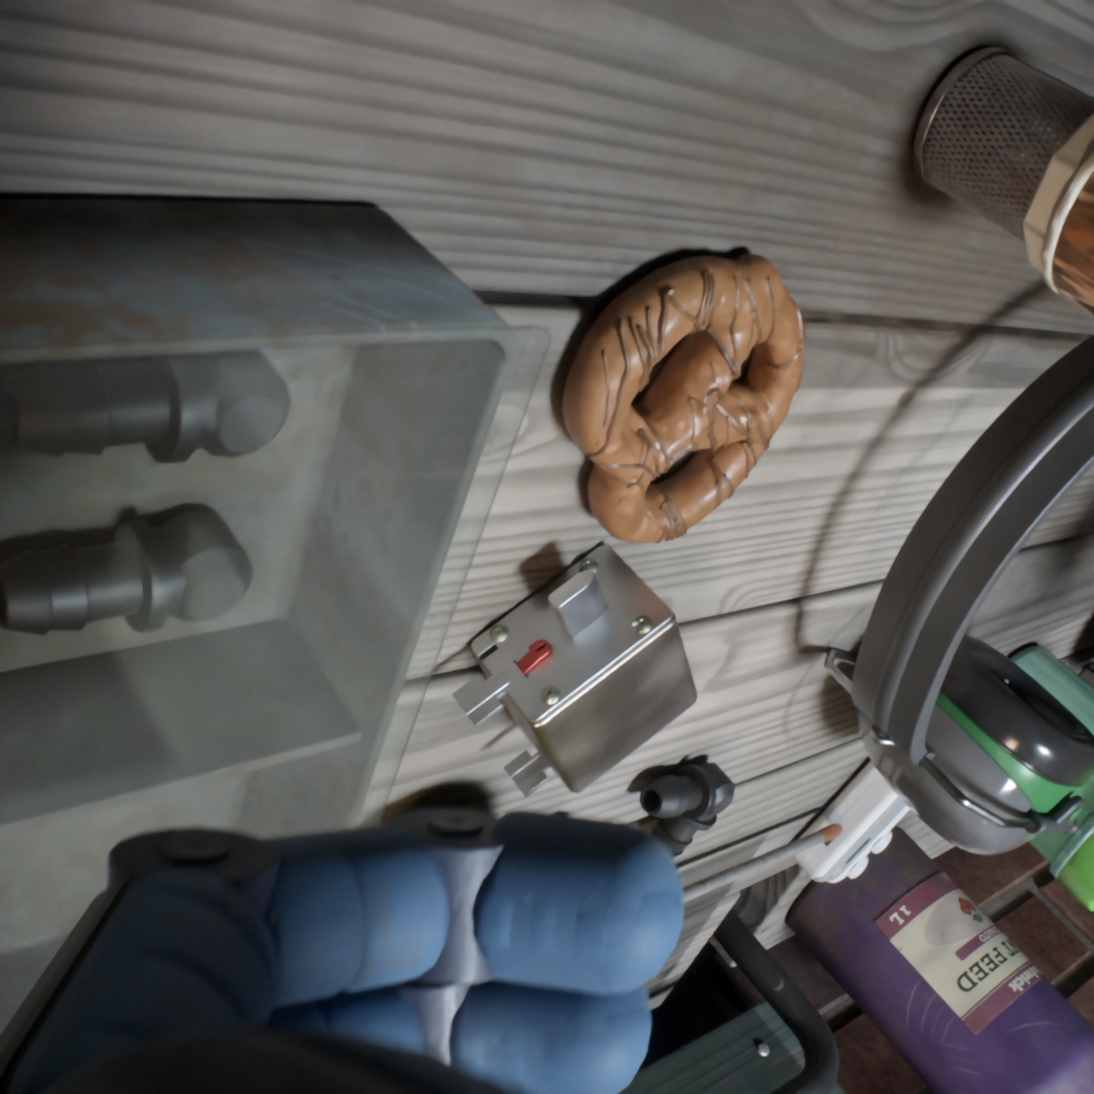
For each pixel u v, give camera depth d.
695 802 0.414
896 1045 0.622
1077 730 0.469
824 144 0.252
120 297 0.141
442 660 0.293
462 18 0.180
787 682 0.438
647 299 0.236
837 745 0.532
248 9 0.159
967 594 0.329
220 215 0.169
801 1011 0.599
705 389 0.259
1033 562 0.527
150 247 0.154
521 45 0.190
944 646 0.339
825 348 0.305
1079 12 0.275
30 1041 0.056
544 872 0.094
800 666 0.435
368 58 0.175
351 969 0.088
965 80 0.255
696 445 0.268
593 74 0.203
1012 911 0.853
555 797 0.383
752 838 0.537
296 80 0.171
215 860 0.084
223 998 0.066
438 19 0.178
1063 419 0.318
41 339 0.128
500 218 0.212
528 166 0.208
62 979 0.063
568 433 0.264
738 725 0.436
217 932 0.073
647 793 0.409
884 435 0.356
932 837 0.781
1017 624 0.575
